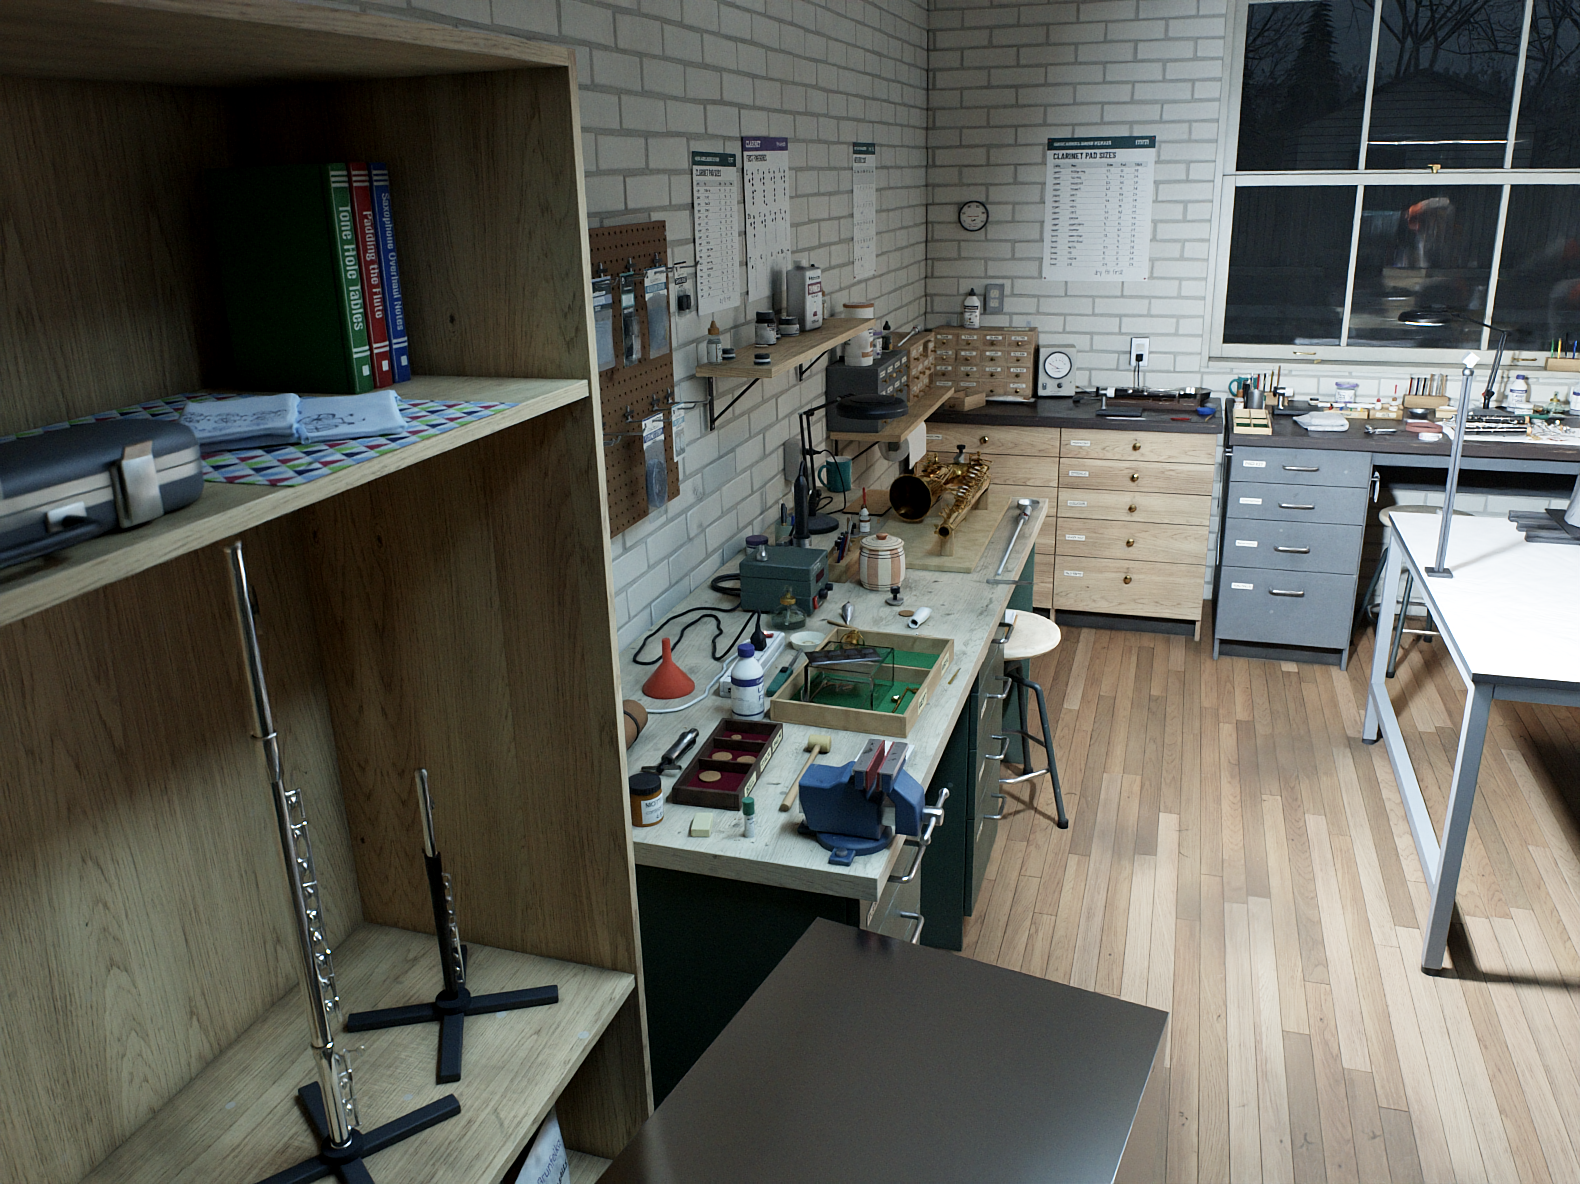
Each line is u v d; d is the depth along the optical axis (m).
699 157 2.711
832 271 3.800
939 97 4.905
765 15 3.059
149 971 1.338
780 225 3.280
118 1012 1.299
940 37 4.831
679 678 2.289
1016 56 4.768
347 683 1.582
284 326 1.285
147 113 1.246
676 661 2.447
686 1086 1.316
